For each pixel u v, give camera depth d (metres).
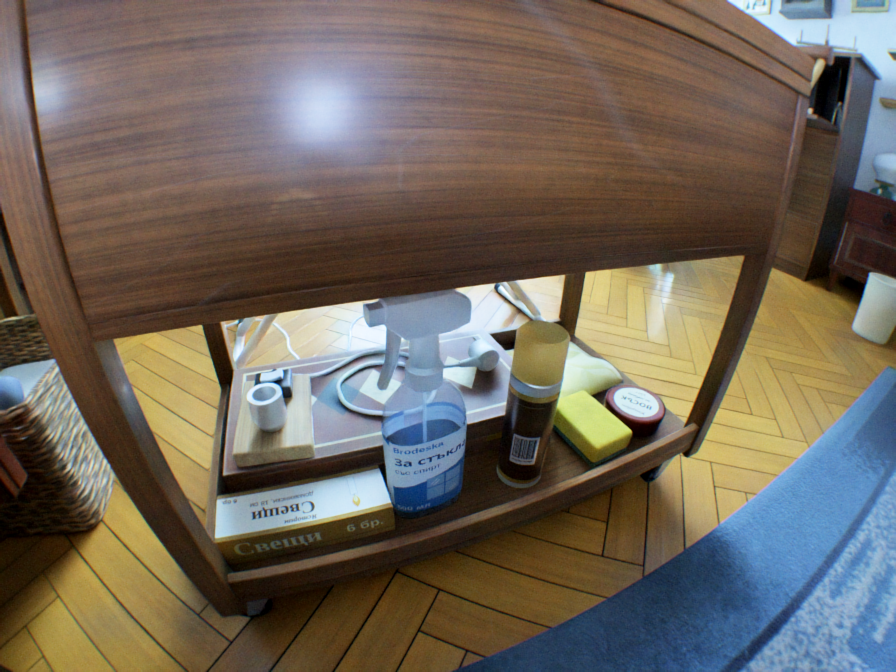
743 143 0.301
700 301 1.249
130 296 0.178
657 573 0.427
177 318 0.194
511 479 0.461
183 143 0.160
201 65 0.147
